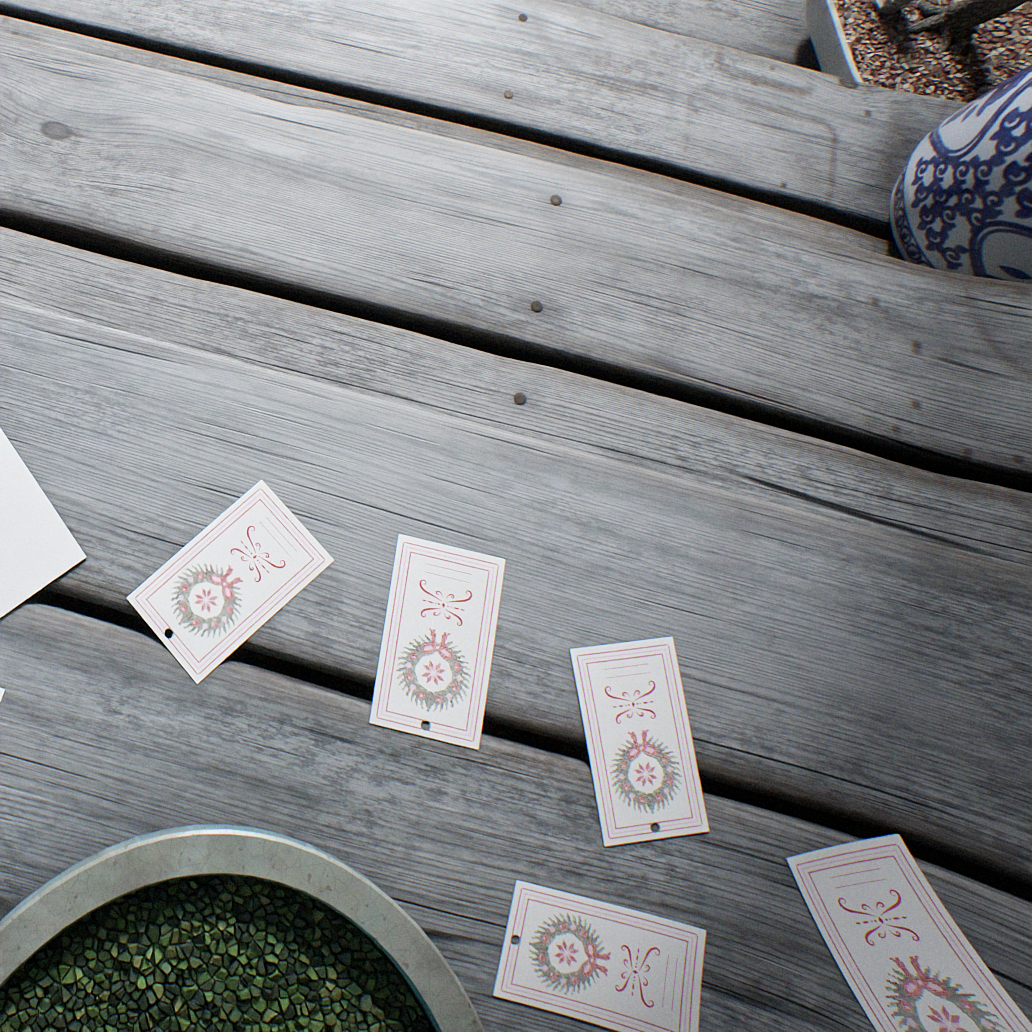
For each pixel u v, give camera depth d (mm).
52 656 462
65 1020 355
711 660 456
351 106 858
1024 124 693
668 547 469
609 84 859
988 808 441
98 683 459
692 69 861
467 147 685
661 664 456
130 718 455
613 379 668
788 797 443
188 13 882
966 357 645
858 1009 423
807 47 1031
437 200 676
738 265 662
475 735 451
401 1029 352
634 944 428
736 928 429
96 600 469
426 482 478
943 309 653
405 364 650
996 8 900
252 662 1197
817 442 634
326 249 670
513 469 479
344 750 450
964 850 437
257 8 881
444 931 432
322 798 446
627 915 431
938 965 426
